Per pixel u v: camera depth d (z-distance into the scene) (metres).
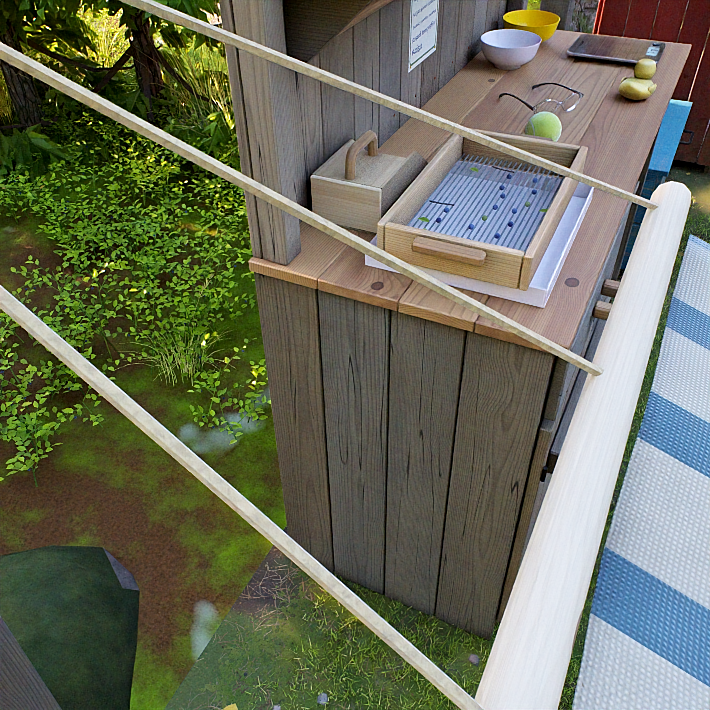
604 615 0.298
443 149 1.155
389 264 0.321
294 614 1.495
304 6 0.920
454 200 1.192
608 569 0.316
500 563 1.265
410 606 1.498
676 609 0.314
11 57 0.256
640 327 0.399
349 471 1.301
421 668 0.237
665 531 0.338
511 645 0.262
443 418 1.103
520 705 0.243
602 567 0.316
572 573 0.283
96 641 1.368
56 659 1.295
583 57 1.702
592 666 0.278
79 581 1.440
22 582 1.409
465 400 1.058
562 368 0.957
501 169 1.184
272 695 1.369
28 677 0.719
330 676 1.395
